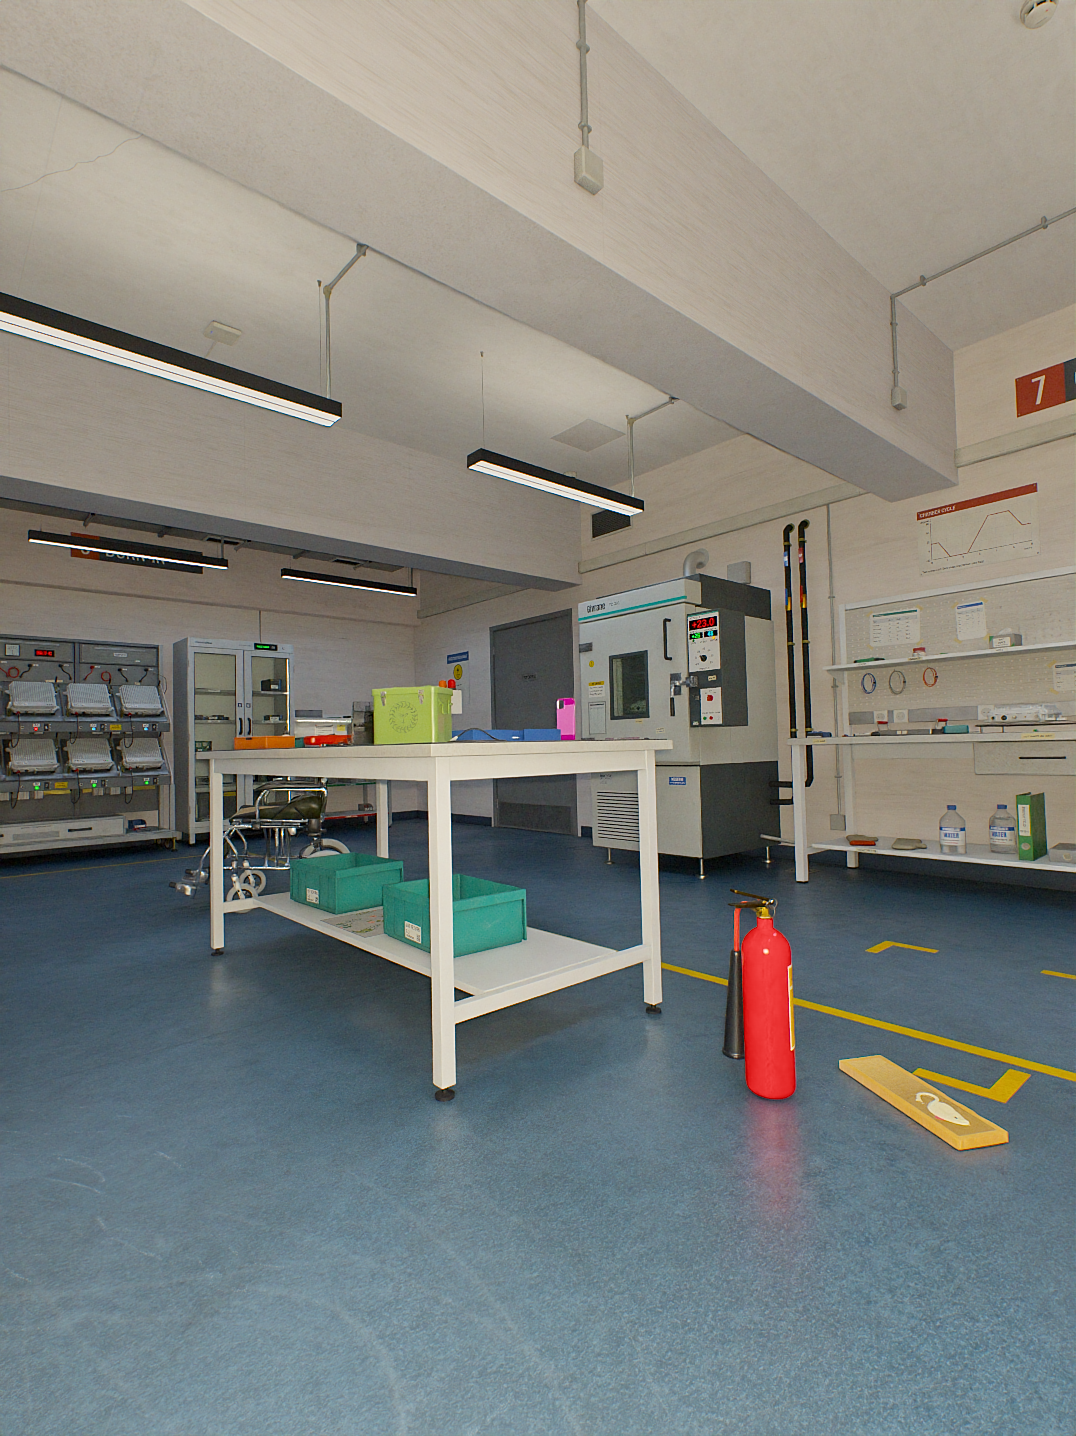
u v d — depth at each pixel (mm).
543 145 2053
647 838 2216
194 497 4359
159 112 1652
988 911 3396
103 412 4055
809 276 3088
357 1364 970
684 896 3881
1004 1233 1197
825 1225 1225
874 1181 1344
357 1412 901
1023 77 2488
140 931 3394
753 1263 1140
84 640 6184
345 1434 872
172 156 2728
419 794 8647
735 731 4634
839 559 4745
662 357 2742
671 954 2818
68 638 6108
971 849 3870
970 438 4163
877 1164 1397
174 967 2803
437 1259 1165
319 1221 1266
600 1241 1198
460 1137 1528
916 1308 1044
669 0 2200
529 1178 1377
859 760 4639
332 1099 1708
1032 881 3920
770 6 2226
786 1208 1272
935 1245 1172
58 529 6241
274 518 4681
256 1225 1260
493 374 4362
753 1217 1250
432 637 8448
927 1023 2080
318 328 3849
